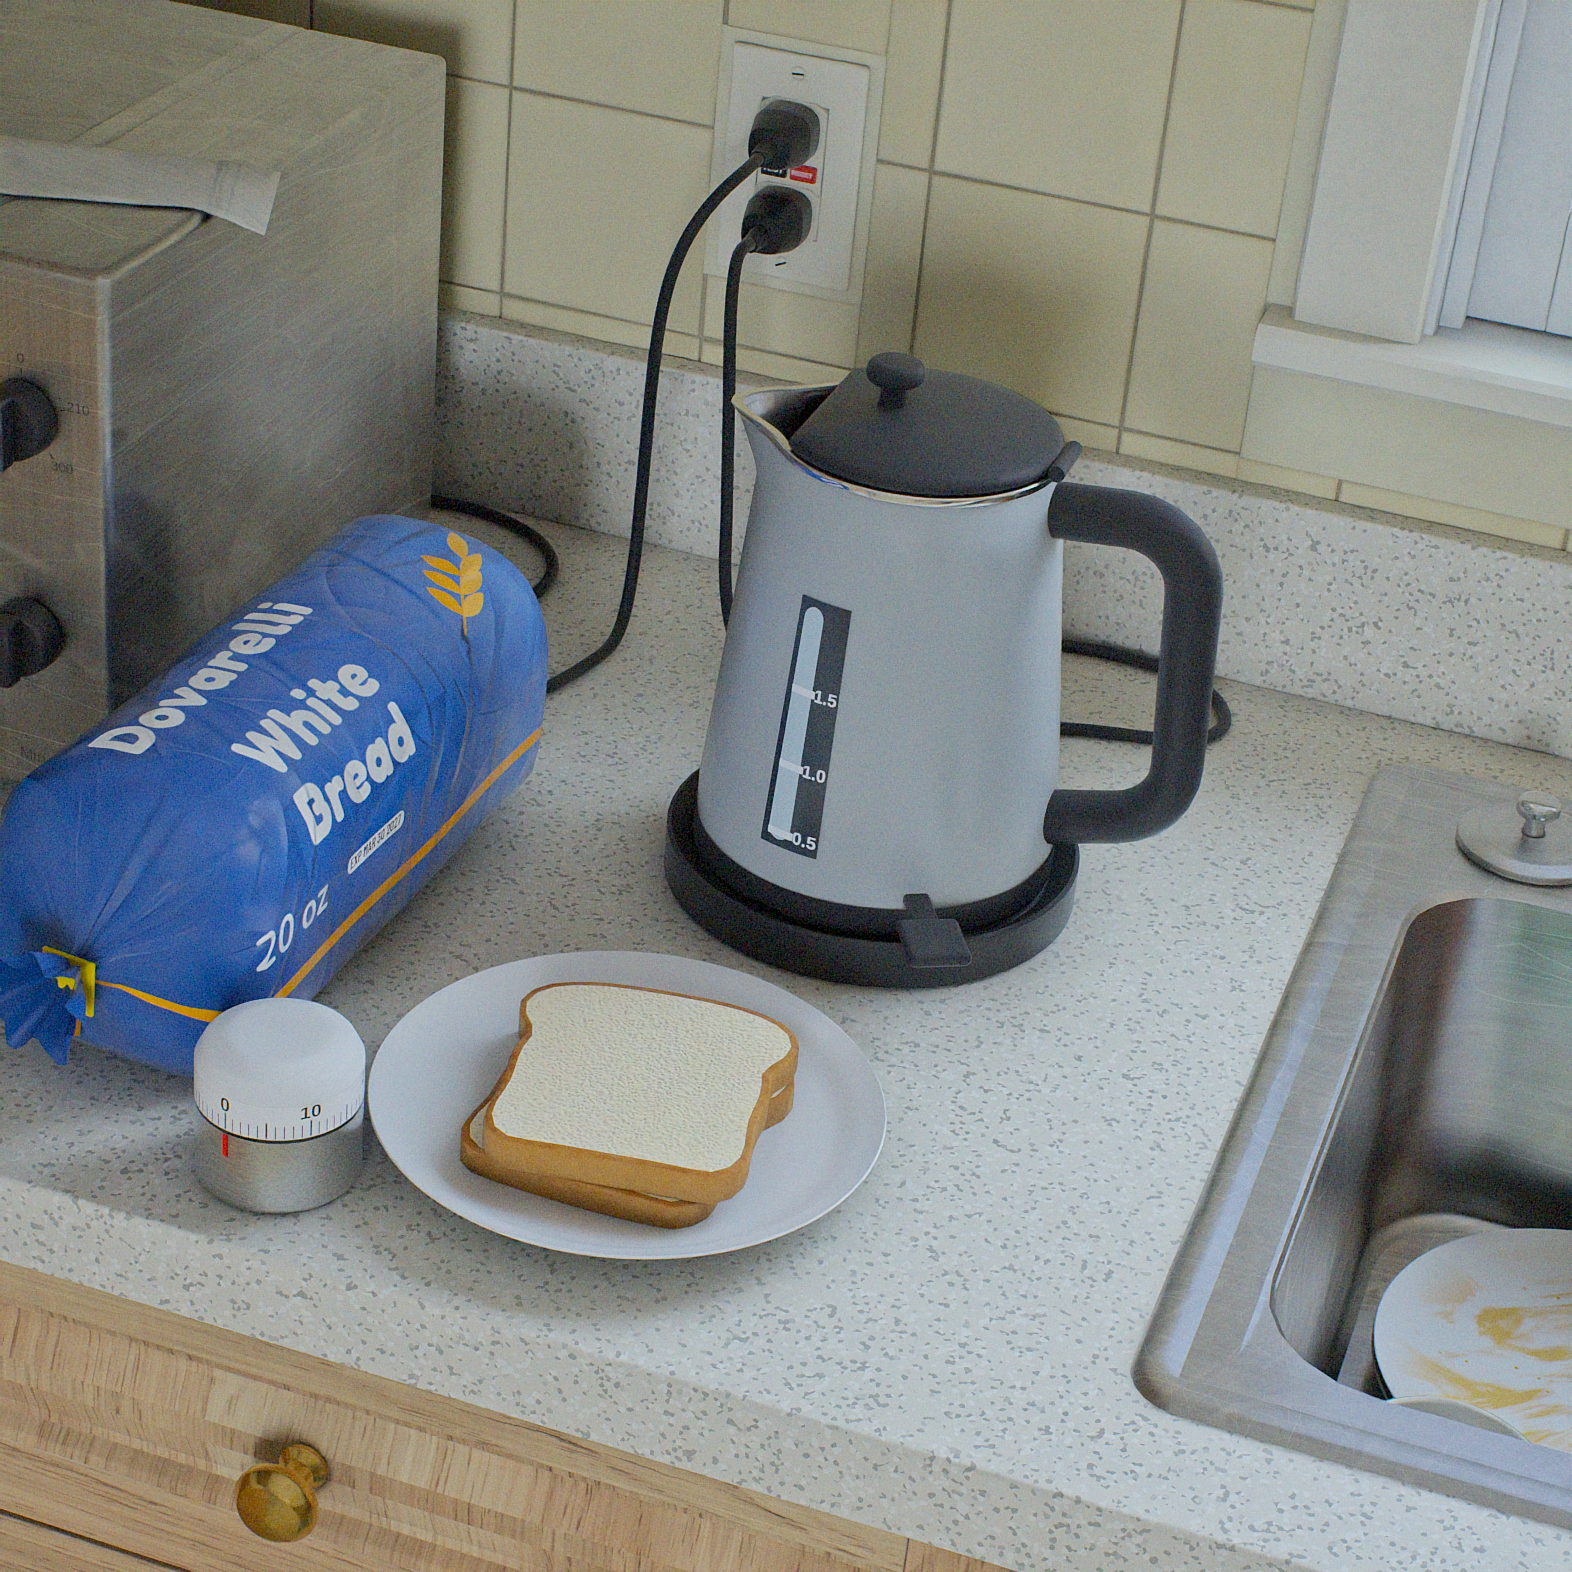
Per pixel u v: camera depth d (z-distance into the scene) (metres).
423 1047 1.301
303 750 1.292
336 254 1.510
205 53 1.550
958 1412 1.163
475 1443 1.251
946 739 1.354
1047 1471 1.141
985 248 1.615
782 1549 1.233
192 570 1.445
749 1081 1.269
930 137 1.598
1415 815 1.551
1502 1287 1.503
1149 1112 1.330
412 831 1.363
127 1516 1.333
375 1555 1.296
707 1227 1.226
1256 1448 1.160
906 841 1.370
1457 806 1.562
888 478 1.310
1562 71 1.518
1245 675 1.652
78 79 1.504
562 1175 1.227
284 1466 1.279
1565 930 1.496
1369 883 1.494
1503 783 1.590
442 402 1.735
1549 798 1.521
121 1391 1.303
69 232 1.345
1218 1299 1.227
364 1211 1.232
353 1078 1.215
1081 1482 1.138
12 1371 1.318
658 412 1.695
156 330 1.359
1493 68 1.513
